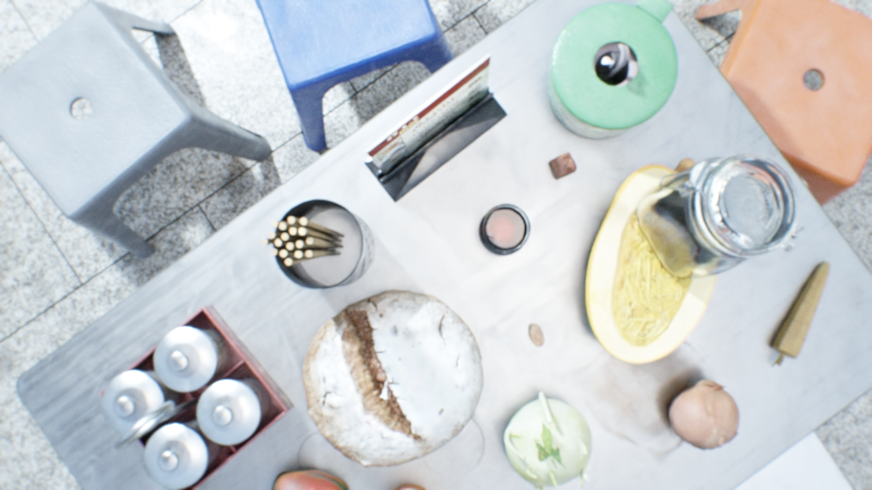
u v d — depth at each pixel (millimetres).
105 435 1015
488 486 1004
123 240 1425
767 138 1013
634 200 946
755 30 1239
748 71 1238
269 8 1254
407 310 948
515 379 1008
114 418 930
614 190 1014
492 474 1005
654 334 932
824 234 1008
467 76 816
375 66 1273
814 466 1036
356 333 963
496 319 1011
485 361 1010
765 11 1240
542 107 1019
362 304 963
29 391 1019
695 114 1016
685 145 1015
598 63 969
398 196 1013
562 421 929
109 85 1256
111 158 1251
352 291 1016
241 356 980
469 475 1005
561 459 917
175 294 1020
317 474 975
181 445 926
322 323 1015
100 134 1253
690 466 1001
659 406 1004
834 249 1007
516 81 1021
